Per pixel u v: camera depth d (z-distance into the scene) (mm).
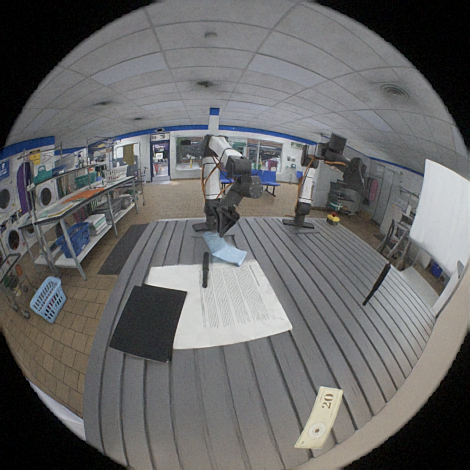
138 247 619
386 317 324
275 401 190
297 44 644
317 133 5243
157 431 103
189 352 284
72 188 3688
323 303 418
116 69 767
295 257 639
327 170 3804
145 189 5686
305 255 656
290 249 684
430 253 736
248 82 1994
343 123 2984
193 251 628
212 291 454
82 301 1095
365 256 659
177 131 6215
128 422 96
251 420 155
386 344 243
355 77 833
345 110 2114
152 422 119
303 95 2141
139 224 2780
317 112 2896
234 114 4502
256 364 270
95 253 1853
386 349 226
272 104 3106
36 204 1648
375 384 151
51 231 2291
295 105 2840
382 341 255
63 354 502
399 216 2642
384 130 1982
